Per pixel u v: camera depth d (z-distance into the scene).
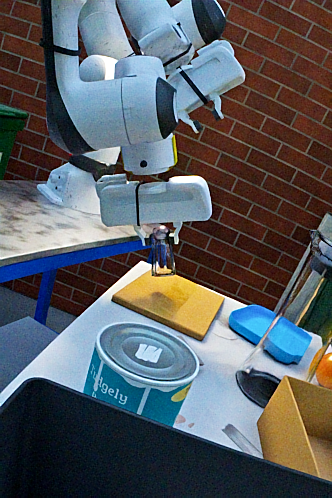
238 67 0.565
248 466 0.265
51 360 0.454
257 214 1.685
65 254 0.703
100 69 0.696
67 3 0.330
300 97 1.428
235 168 1.580
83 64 0.695
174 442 0.254
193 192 0.617
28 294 1.850
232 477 0.270
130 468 0.266
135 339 0.367
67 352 0.482
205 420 0.500
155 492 0.279
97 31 0.728
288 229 1.721
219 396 0.561
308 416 0.552
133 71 0.443
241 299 1.892
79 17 0.729
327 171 1.588
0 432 0.199
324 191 1.633
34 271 0.640
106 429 0.248
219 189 1.626
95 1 0.712
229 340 0.734
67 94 0.405
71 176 0.861
